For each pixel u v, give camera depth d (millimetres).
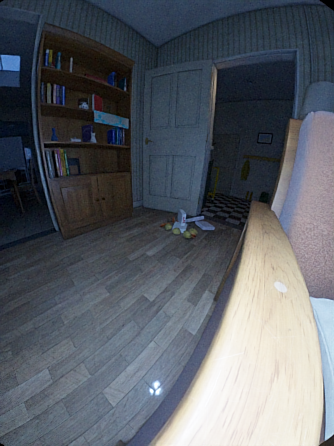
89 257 937
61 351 363
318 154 167
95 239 1178
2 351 266
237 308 81
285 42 480
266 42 580
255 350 53
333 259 159
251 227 215
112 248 1069
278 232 198
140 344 447
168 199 1897
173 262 951
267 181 2817
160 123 1501
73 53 619
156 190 1923
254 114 2445
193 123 1358
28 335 373
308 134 183
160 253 1045
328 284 164
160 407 156
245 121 2645
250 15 475
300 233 199
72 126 1024
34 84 628
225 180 3557
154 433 65
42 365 291
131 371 348
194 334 492
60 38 430
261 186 2953
